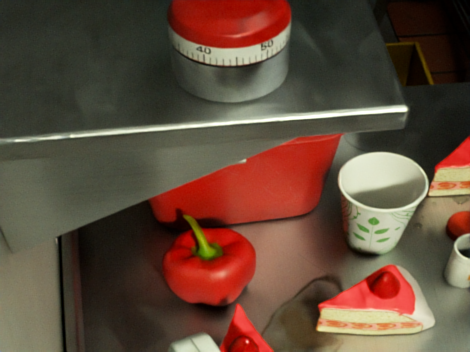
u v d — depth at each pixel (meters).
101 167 0.562
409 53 1.651
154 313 0.897
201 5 0.483
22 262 0.689
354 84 0.527
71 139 0.505
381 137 1.047
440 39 2.420
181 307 0.901
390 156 0.893
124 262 0.937
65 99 0.521
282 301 0.905
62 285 0.904
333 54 0.544
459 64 2.356
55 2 0.579
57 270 0.883
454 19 2.476
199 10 0.480
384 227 0.880
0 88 0.528
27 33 0.560
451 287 0.913
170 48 0.511
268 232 0.961
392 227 0.884
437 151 1.033
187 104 0.517
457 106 1.080
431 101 1.085
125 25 0.563
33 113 0.514
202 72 0.497
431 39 2.420
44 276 0.792
